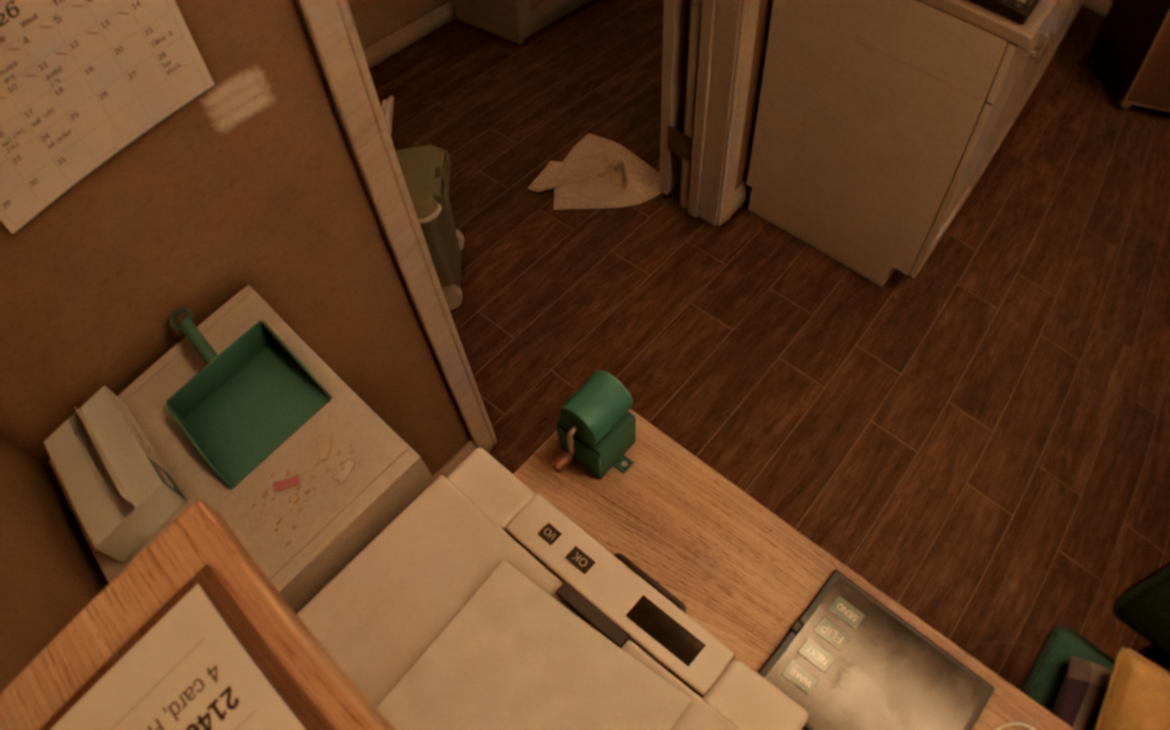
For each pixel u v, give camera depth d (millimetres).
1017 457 1615
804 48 1580
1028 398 1709
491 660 574
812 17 1500
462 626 592
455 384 1415
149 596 227
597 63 2657
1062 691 853
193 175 724
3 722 194
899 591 1454
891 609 741
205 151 720
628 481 855
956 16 1243
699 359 1840
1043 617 1377
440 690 560
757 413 1739
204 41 642
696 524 818
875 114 1567
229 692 204
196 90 661
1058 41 2465
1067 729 632
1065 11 2083
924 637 710
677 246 2070
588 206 2183
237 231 819
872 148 1643
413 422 1398
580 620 592
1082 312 1862
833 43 1511
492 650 579
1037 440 1637
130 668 207
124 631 219
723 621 750
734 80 1660
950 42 1294
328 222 937
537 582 621
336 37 760
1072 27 2863
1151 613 790
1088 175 2215
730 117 1759
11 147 522
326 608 611
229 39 664
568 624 590
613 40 2755
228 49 670
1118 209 2112
